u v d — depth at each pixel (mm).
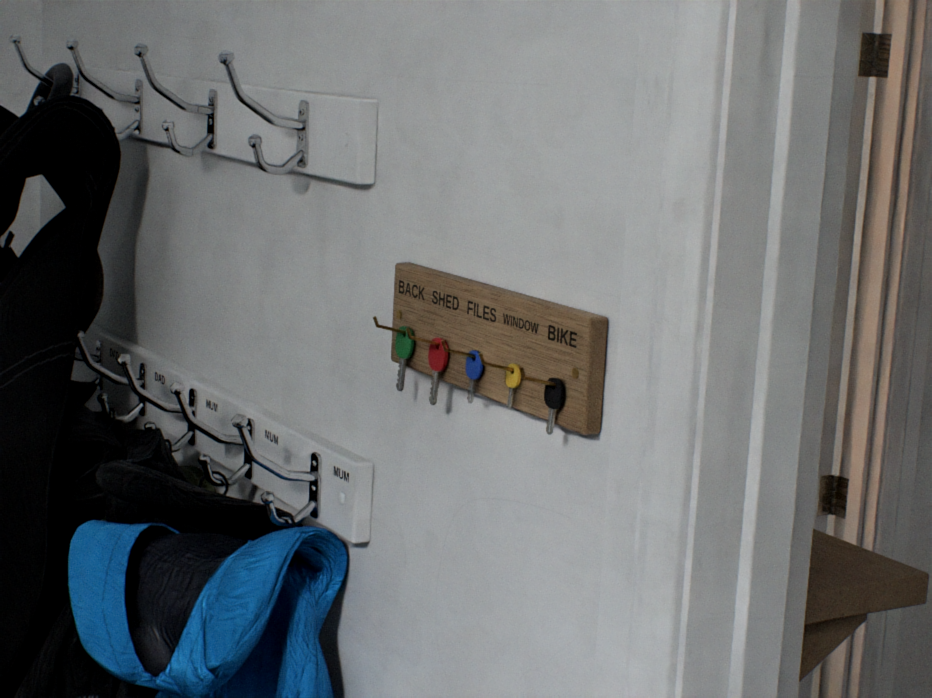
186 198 1757
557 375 1159
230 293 1671
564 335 1150
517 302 1198
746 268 1049
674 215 1046
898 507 3068
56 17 2091
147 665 1458
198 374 1751
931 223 2983
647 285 1070
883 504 3057
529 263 1212
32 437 1686
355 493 1423
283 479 1464
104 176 1760
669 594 1077
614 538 1113
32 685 1573
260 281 1609
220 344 1698
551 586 1206
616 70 1113
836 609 1254
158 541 1510
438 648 1349
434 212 1323
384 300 1400
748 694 1098
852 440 3103
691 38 1026
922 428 3085
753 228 1046
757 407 1066
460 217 1290
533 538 1224
